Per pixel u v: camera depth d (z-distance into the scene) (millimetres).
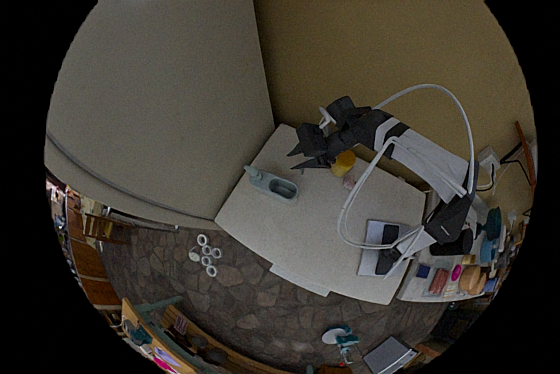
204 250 1129
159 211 294
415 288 304
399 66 317
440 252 303
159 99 209
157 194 278
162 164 274
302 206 540
